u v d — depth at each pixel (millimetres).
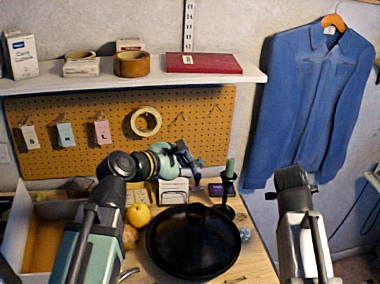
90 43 944
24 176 1131
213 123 1166
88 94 1013
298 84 1090
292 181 588
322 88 1105
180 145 645
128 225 994
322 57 1037
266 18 1005
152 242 948
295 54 1020
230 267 877
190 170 732
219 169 1316
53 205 1028
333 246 1866
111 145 1133
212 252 882
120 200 531
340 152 1321
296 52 1017
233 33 1014
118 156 577
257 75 871
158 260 899
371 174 1405
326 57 1040
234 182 1373
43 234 996
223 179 1021
